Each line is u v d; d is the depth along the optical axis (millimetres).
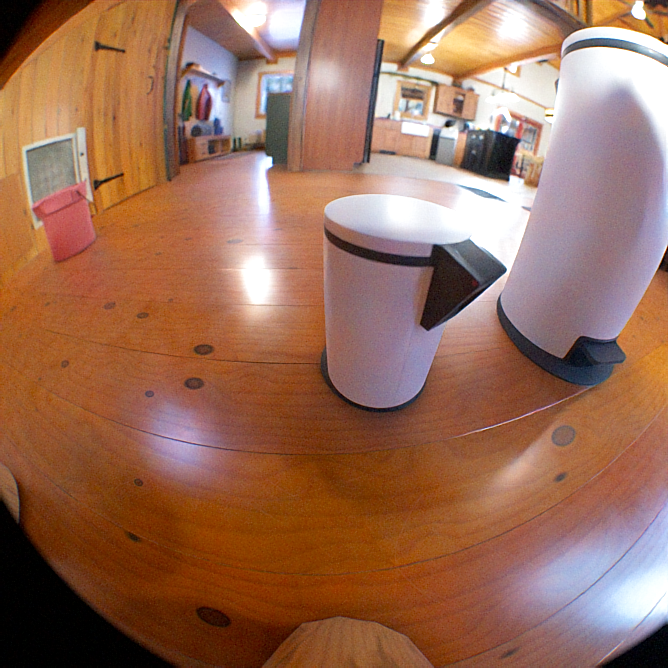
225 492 190
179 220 908
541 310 454
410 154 5877
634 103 201
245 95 4670
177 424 244
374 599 110
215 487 190
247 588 89
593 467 238
